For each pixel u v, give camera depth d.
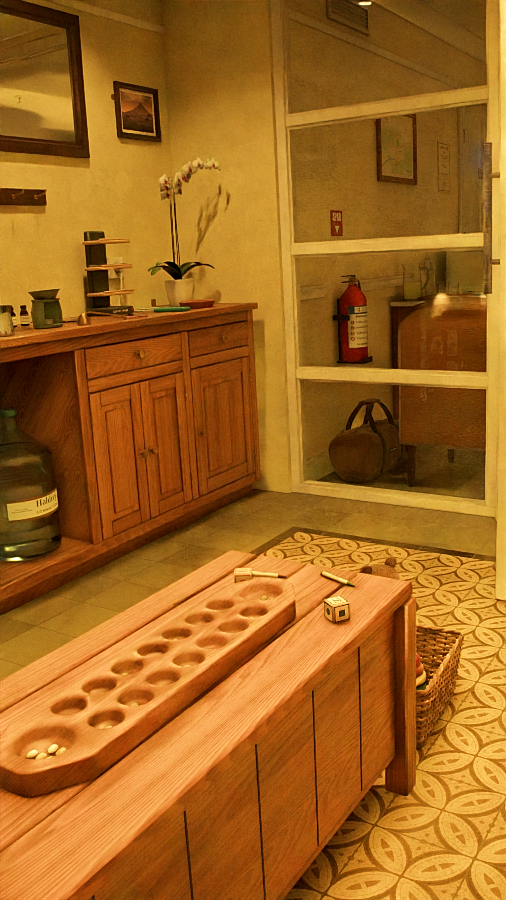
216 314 3.332
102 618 2.543
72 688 1.161
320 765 1.335
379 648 1.503
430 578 2.714
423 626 2.027
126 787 0.990
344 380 3.521
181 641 1.290
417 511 3.409
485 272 2.348
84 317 2.789
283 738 1.221
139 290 3.621
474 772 1.693
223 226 3.652
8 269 3.002
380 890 1.387
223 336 3.378
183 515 3.294
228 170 3.576
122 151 3.456
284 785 1.235
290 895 1.388
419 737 1.766
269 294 3.600
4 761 0.992
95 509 2.858
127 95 3.442
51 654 1.345
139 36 3.481
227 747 1.063
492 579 2.675
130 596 2.700
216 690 1.207
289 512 3.489
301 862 1.307
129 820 0.929
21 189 3.000
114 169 3.425
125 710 1.097
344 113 3.258
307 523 3.335
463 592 2.589
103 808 0.952
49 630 2.476
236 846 1.131
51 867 0.859
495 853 1.456
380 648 1.507
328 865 1.454
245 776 1.136
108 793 0.980
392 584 1.555
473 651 2.207
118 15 3.343
